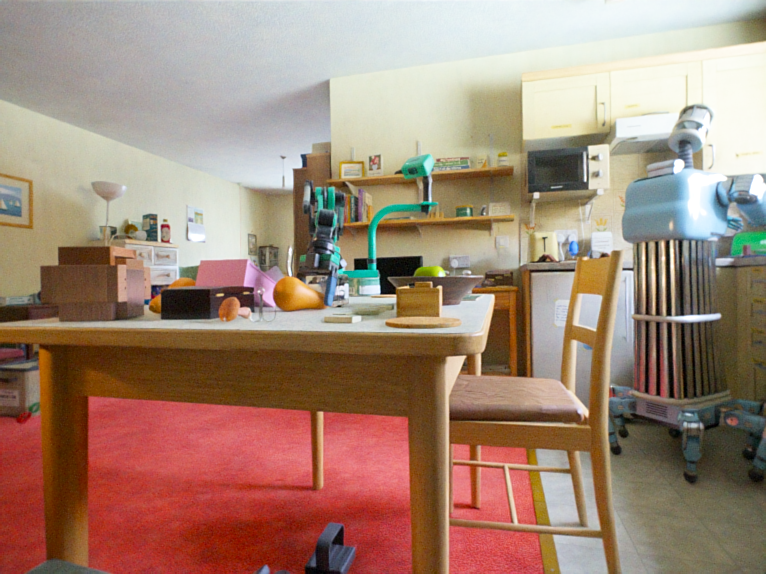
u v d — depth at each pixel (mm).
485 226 3202
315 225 1042
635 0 2562
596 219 3007
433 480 555
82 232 4547
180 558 1309
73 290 697
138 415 2730
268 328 565
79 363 705
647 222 1871
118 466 1974
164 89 3652
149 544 1382
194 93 3738
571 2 2572
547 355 2513
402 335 502
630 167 2951
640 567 1237
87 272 699
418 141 3308
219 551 1341
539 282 2520
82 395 704
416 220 3112
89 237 4624
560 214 3065
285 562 1284
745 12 2695
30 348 3590
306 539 1396
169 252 5053
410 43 2994
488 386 1354
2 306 3632
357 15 2669
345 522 1491
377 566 1260
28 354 3582
